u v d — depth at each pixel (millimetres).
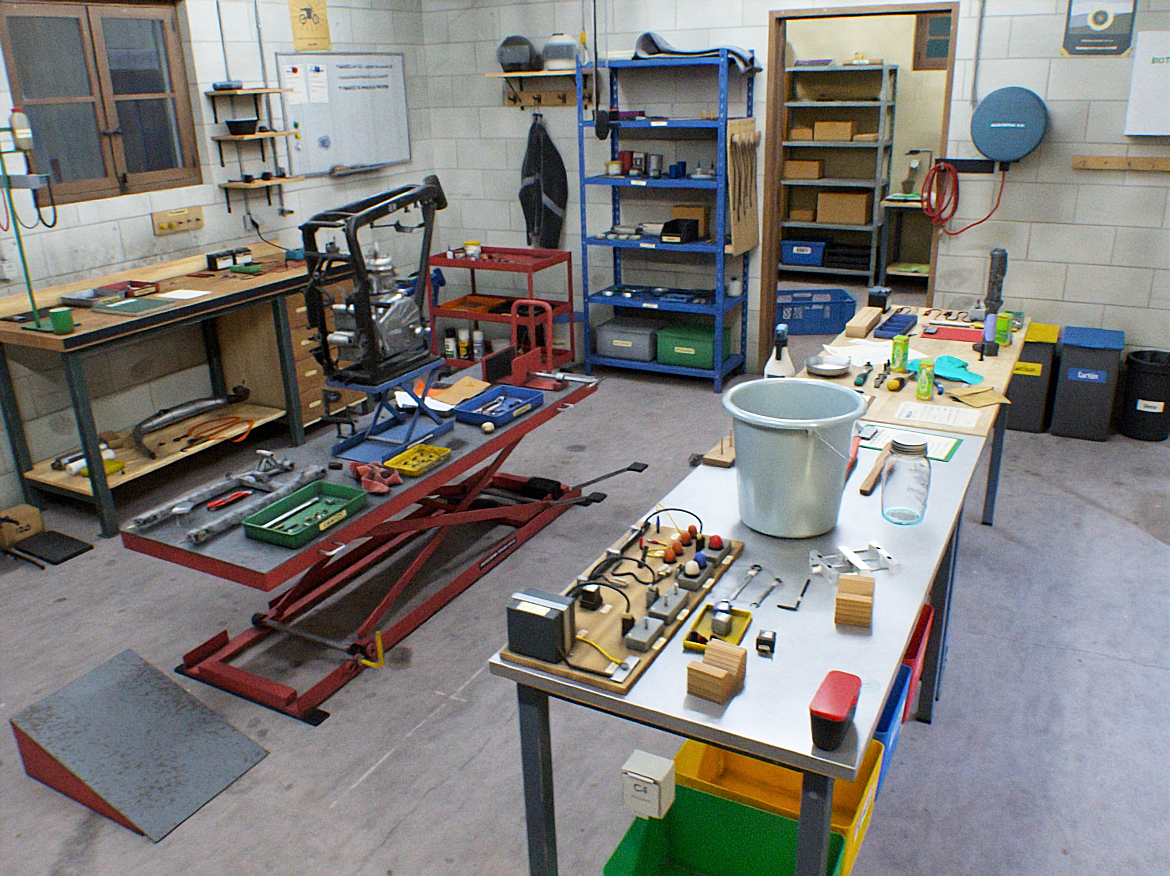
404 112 6133
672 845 1993
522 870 2237
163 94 4658
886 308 3678
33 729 2513
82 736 2536
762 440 1853
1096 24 4438
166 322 4040
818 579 1773
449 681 2962
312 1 5322
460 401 3671
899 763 2542
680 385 5713
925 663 2635
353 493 2899
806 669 1507
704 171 5607
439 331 6836
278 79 5187
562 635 1521
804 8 5045
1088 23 4452
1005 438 4746
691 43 5393
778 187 5606
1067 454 4526
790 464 1847
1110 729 2635
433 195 3316
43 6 4059
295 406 4844
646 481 4379
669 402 5423
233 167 5018
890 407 2661
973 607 3269
